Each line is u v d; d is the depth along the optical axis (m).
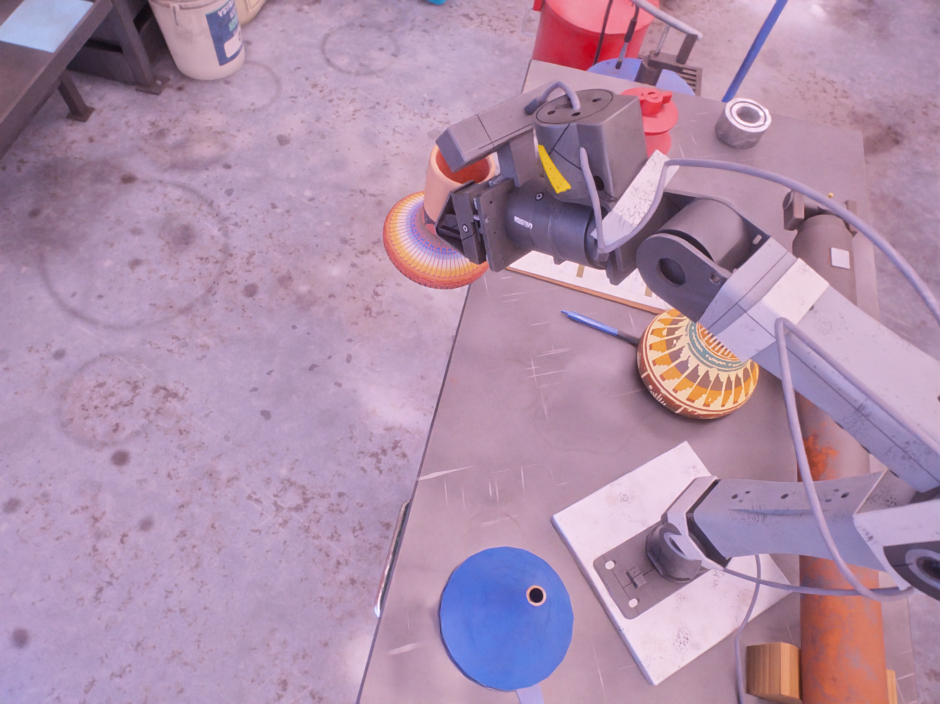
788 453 0.853
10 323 1.833
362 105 2.345
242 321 1.895
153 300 1.904
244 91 2.331
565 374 0.881
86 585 1.533
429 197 0.619
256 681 1.469
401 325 1.931
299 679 1.477
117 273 1.937
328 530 1.637
